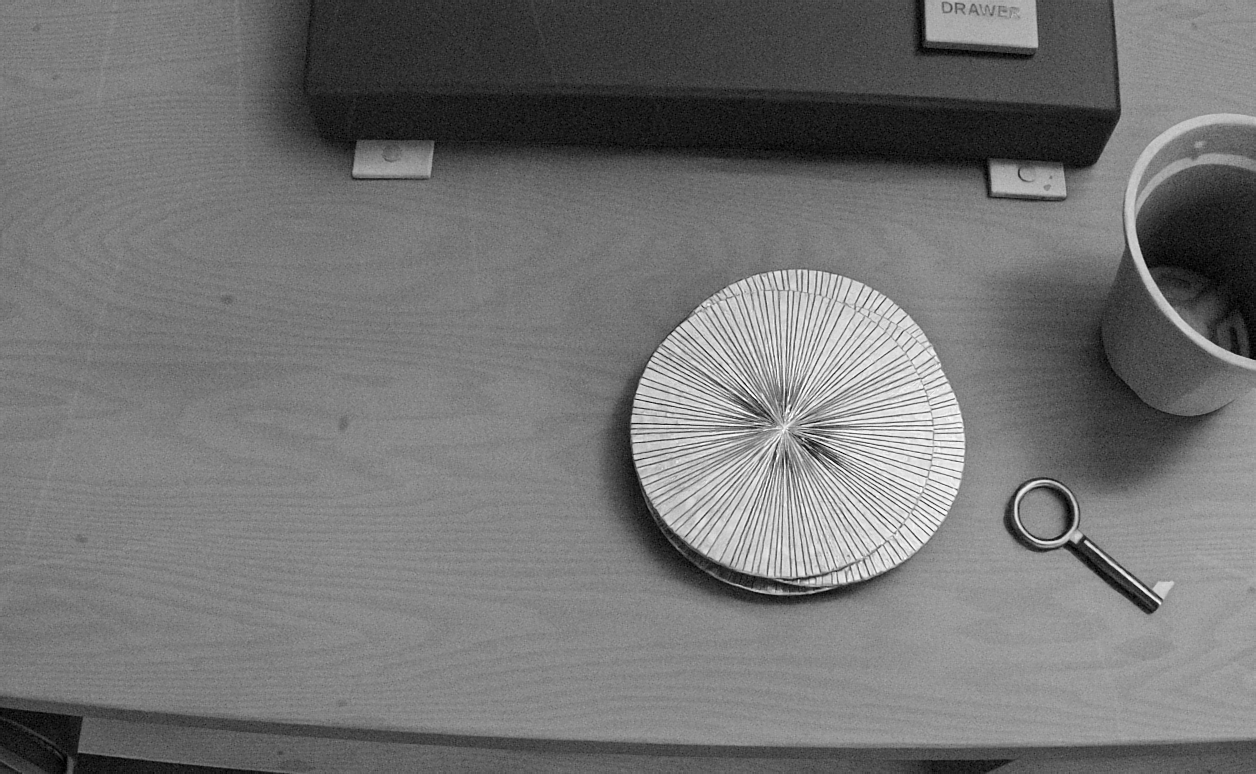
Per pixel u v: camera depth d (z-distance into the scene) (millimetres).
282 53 555
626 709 464
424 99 507
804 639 471
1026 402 498
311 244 525
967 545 481
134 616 476
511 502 489
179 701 466
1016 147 520
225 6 565
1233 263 497
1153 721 458
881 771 1260
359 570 481
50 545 485
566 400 502
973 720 460
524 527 486
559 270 519
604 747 476
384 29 505
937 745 458
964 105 497
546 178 532
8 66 558
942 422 480
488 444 496
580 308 514
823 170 532
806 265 518
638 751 484
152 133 544
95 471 495
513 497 490
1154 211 473
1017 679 464
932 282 515
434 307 515
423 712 464
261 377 506
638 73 500
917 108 500
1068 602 473
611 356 507
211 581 480
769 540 463
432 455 495
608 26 503
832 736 459
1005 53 498
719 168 533
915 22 500
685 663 469
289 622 475
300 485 492
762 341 488
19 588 480
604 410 500
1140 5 559
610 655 470
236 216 530
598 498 489
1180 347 437
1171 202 474
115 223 530
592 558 482
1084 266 517
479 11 505
